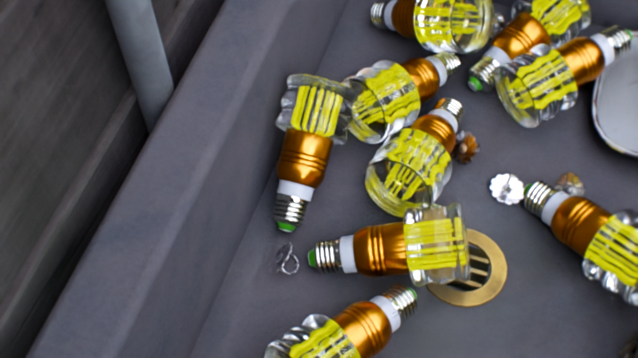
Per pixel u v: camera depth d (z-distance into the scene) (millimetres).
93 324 472
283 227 638
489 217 653
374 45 757
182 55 650
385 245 594
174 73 644
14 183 472
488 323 604
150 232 505
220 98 561
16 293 507
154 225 507
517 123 703
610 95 711
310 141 630
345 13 781
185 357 588
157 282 497
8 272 490
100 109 547
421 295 618
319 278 628
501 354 590
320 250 613
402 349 595
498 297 615
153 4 582
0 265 480
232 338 604
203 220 549
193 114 554
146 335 503
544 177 672
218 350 599
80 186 549
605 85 718
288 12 614
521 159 683
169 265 510
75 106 515
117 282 487
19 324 515
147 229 506
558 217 614
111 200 595
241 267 636
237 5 609
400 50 753
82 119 527
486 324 603
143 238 503
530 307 610
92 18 507
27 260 519
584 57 674
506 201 658
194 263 554
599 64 678
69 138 518
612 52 686
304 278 629
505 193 662
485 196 664
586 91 720
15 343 516
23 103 460
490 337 598
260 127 620
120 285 486
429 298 616
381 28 761
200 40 677
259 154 635
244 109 572
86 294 483
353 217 657
